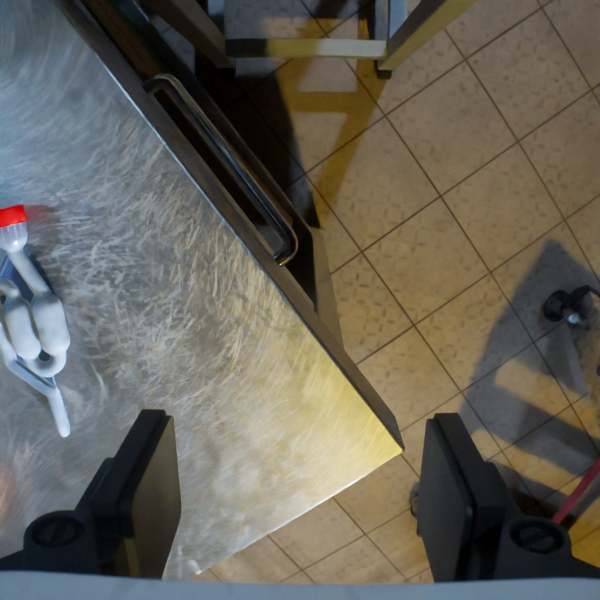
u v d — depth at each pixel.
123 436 0.382
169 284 0.351
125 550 0.099
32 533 0.090
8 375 0.370
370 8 1.108
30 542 0.087
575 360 1.333
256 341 0.362
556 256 1.259
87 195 0.335
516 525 0.095
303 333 0.361
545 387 1.353
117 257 0.346
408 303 1.291
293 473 0.390
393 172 1.207
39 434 0.383
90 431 0.381
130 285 0.352
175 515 0.133
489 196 1.221
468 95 1.159
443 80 1.151
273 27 1.120
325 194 1.221
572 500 0.991
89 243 0.344
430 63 1.140
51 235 0.342
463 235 1.246
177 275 0.350
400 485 1.430
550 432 1.389
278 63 1.142
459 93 1.158
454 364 1.334
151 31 0.949
